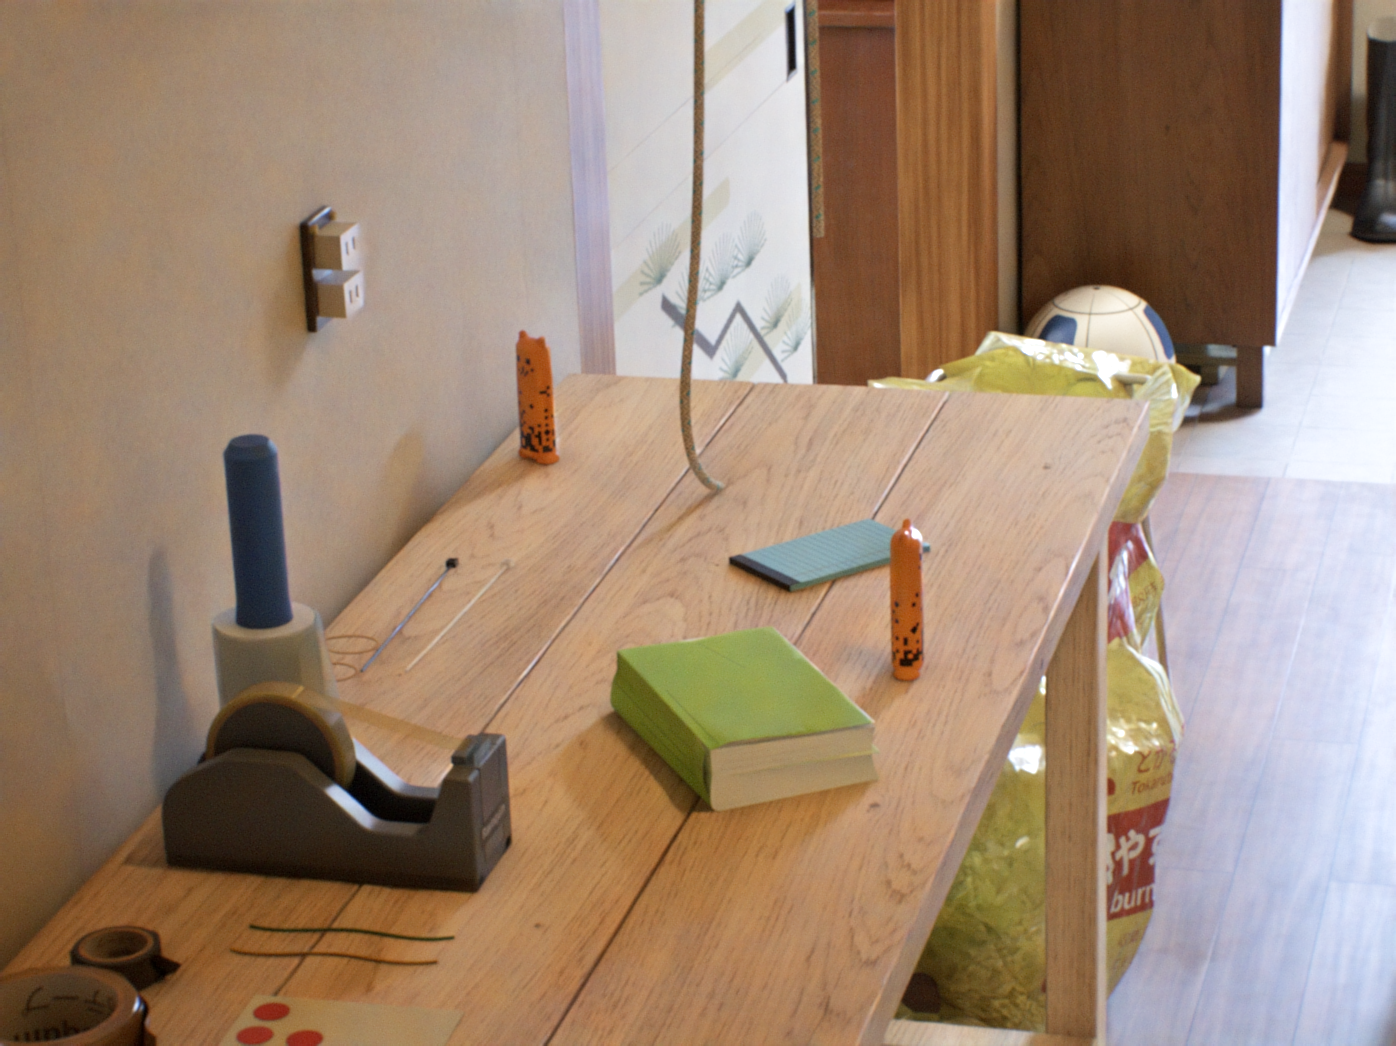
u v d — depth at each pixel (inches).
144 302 86.76
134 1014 73.62
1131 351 197.56
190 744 91.11
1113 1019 138.10
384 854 83.10
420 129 105.55
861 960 78.94
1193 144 201.63
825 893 82.15
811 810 86.45
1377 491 193.02
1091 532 104.08
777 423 114.15
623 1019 76.76
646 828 85.83
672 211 138.75
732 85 146.70
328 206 97.92
